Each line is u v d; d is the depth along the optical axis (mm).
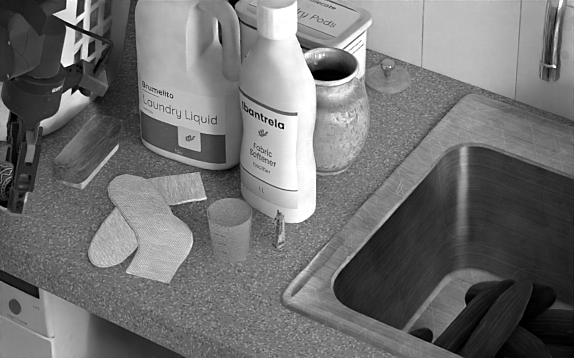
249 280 2063
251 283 2058
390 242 2182
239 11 2322
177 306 2025
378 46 2466
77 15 2301
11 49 1997
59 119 2308
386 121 2332
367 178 2228
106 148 2234
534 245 2298
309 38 2265
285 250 2109
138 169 2246
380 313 2199
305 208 2141
